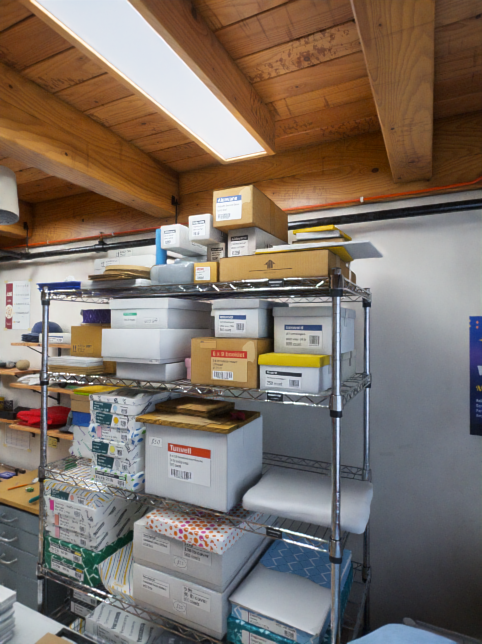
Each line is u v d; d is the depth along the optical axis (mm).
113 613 1453
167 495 1280
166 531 1245
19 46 1209
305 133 1738
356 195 1756
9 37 1172
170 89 1191
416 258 1667
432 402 1629
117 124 1677
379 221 1738
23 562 2077
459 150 1576
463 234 1591
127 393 1462
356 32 1143
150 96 1223
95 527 1422
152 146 1874
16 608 1528
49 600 2024
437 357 1624
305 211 1880
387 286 1718
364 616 1532
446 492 1600
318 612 1134
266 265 1133
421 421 1647
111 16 912
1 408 2863
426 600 1625
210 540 1161
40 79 1370
